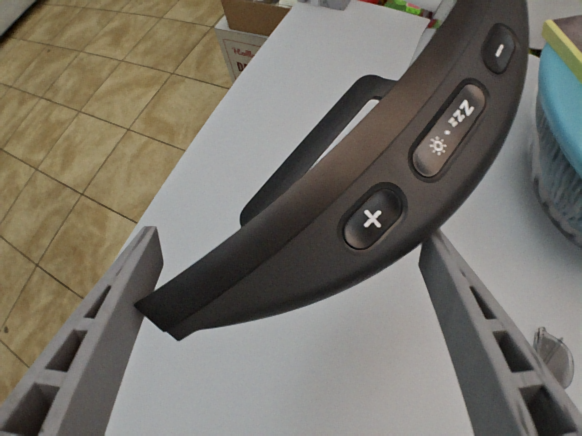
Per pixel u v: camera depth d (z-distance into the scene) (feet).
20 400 0.193
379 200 0.325
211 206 1.551
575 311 1.214
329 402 1.211
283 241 0.308
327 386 1.233
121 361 0.274
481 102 0.343
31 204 4.713
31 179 4.889
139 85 5.323
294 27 1.931
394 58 1.772
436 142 0.334
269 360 1.288
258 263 0.305
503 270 1.316
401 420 1.160
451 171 0.333
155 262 0.360
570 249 1.309
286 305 0.313
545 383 0.204
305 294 0.313
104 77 5.516
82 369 0.218
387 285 1.348
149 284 0.343
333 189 0.315
